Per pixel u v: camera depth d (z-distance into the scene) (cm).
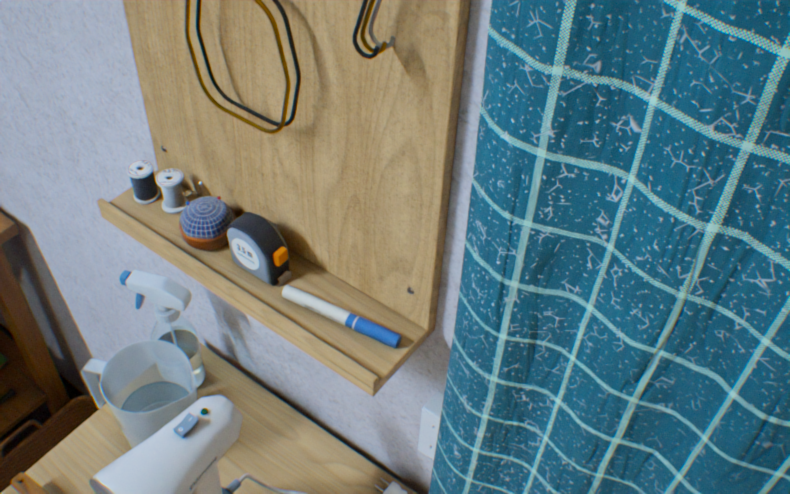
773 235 36.3
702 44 32.9
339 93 70.3
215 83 77.8
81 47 97.5
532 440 59.2
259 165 84.8
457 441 63.7
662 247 40.2
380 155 71.7
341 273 86.9
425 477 106.2
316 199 81.8
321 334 81.9
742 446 44.5
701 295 40.8
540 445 58.8
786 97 31.9
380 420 104.7
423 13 59.3
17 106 120.5
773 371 39.9
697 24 32.6
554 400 54.6
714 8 31.7
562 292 47.8
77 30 95.8
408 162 69.9
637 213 40.7
